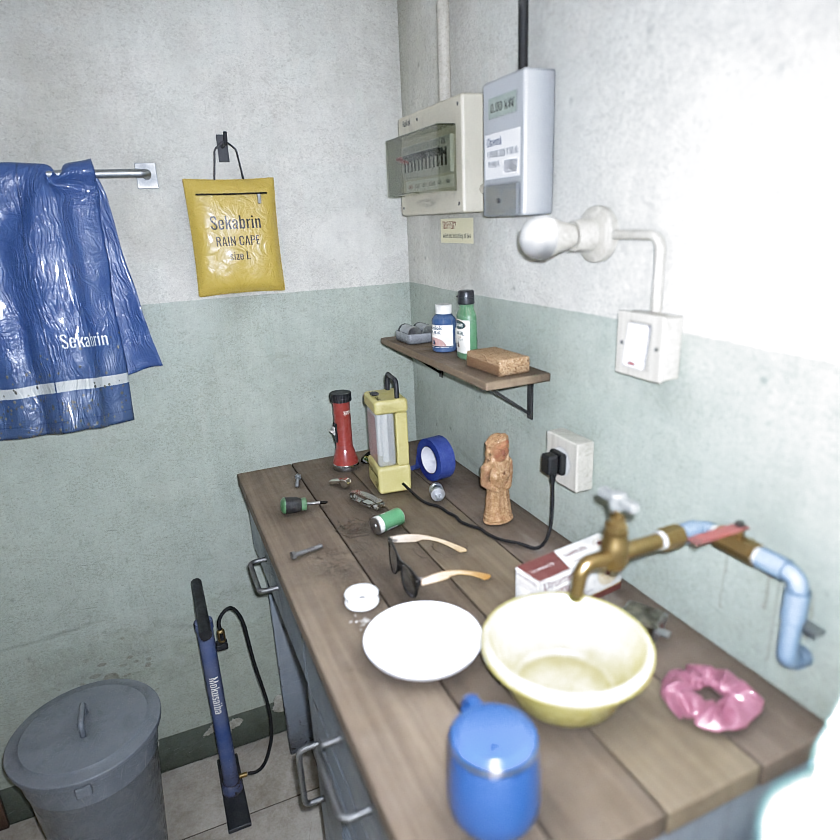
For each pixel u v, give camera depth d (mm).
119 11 1195
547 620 817
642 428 895
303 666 1057
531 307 1103
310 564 1061
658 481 883
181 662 1615
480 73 1131
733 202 701
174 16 1233
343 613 925
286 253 1444
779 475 704
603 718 694
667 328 785
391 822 600
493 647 738
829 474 649
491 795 544
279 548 1118
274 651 1718
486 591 964
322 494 1334
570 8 890
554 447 1046
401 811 610
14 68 1155
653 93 779
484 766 541
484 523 1178
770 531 726
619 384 925
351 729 712
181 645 1602
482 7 1091
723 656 802
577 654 807
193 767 1691
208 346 1430
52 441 1352
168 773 1675
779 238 658
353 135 1433
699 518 823
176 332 1394
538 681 768
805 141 616
